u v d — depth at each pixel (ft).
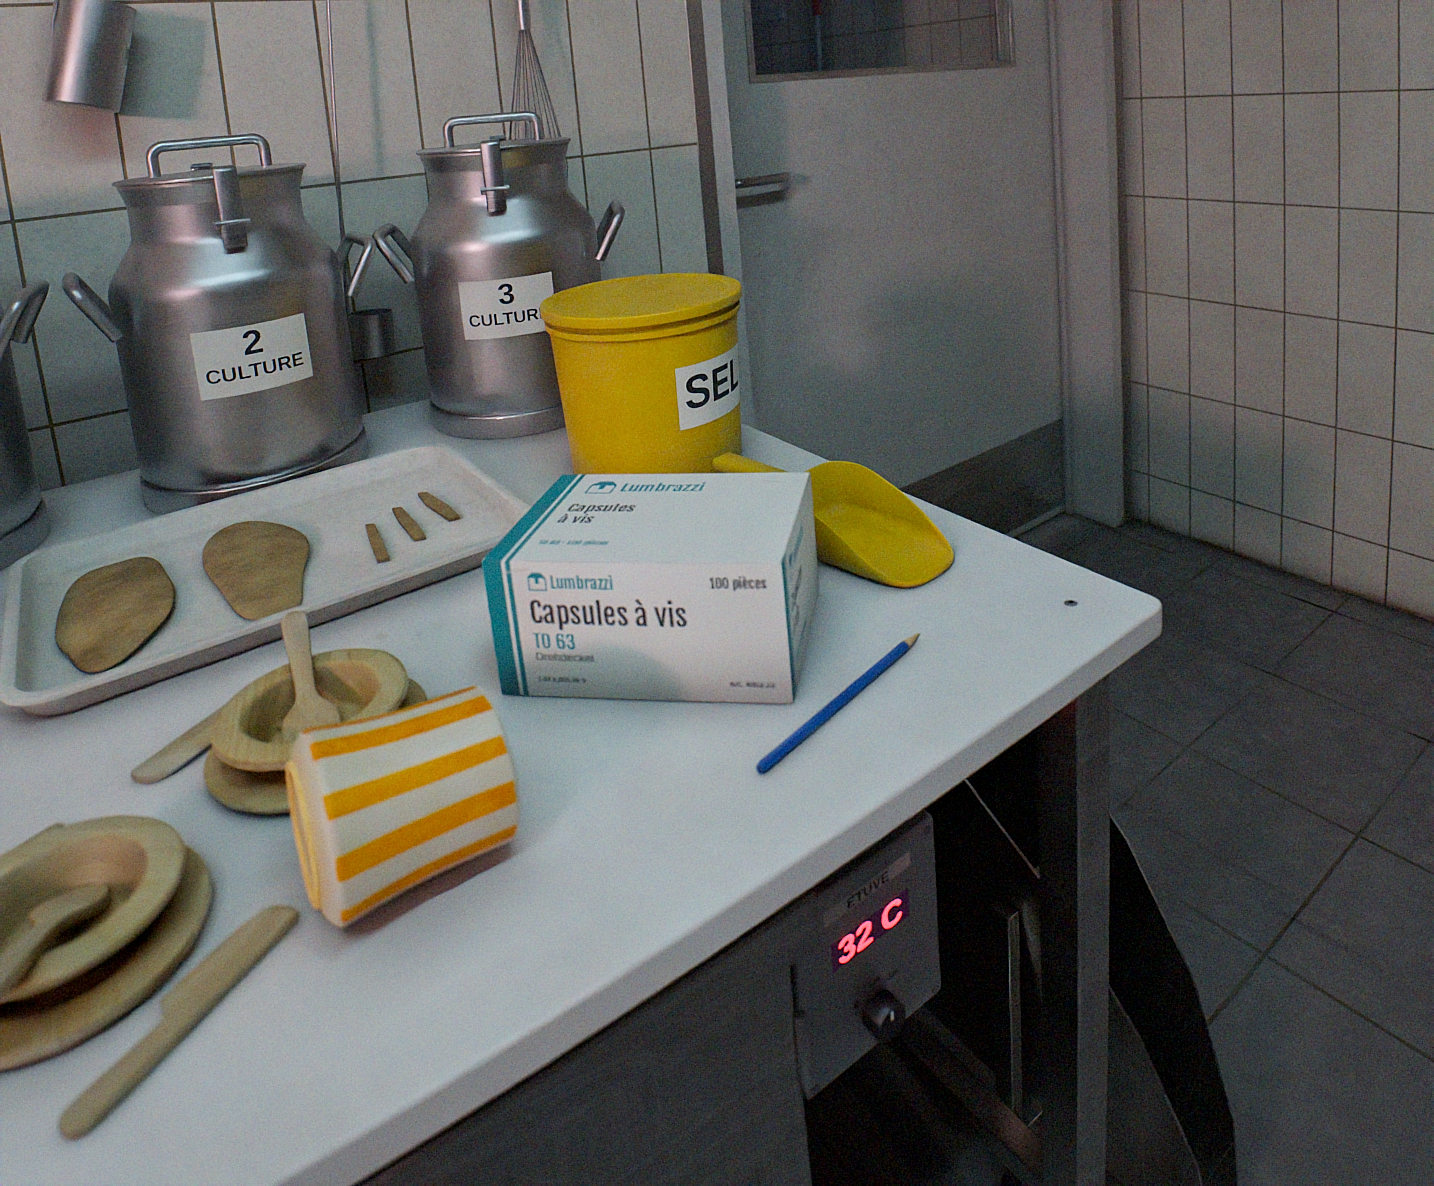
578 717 1.928
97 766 1.810
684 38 5.126
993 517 7.773
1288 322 6.845
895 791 1.664
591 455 3.044
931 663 2.037
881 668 2.005
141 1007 1.268
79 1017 1.210
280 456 3.120
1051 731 2.246
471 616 2.349
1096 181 7.718
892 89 6.777
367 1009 1.270
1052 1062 2.395
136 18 3.579
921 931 2.127
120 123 3.570
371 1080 1.163
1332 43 6.323
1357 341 6.460
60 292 3.477
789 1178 1.842
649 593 1.928
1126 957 2.954
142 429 3.042
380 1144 1.110
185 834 1.622
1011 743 1.860
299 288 3.172
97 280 3.551
